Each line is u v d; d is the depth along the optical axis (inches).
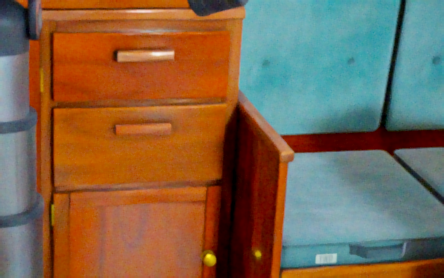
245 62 105.45
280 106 108.66
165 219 97.15
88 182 93.77
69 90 90.36
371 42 107.70
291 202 97.00
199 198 97.03
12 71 64.58
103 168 93.65
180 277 99.68
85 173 93.40
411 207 97.36
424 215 95.76
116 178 94.30
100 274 97.51
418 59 110.06
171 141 94.34
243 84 106.49
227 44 92.40
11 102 65.21
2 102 64.93
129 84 91.49
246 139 93.52
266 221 88.48
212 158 95.91
